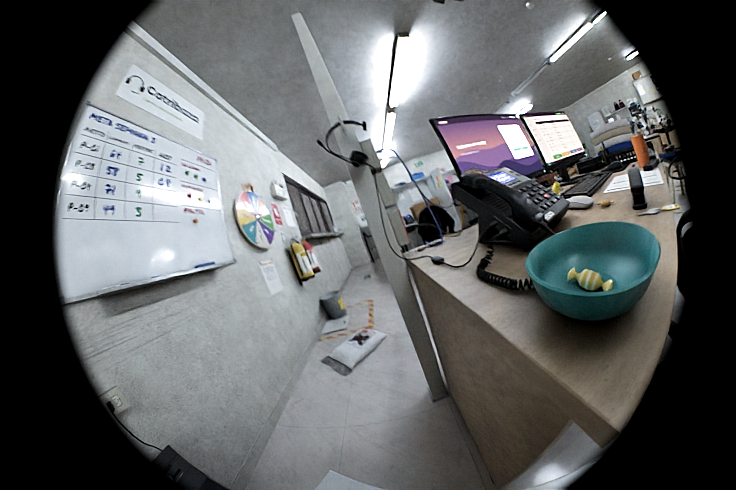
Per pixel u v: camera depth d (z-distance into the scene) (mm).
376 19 800
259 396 602
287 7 469
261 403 578
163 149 455
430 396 608
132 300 213
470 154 486
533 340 86
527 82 1727
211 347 519
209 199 826
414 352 1017
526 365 77
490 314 148
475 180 312
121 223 218
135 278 254
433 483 158
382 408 628
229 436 261
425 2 614
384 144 3543
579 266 103
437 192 2985
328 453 372
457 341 287
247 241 1168
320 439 460
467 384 276
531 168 505
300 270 1700
